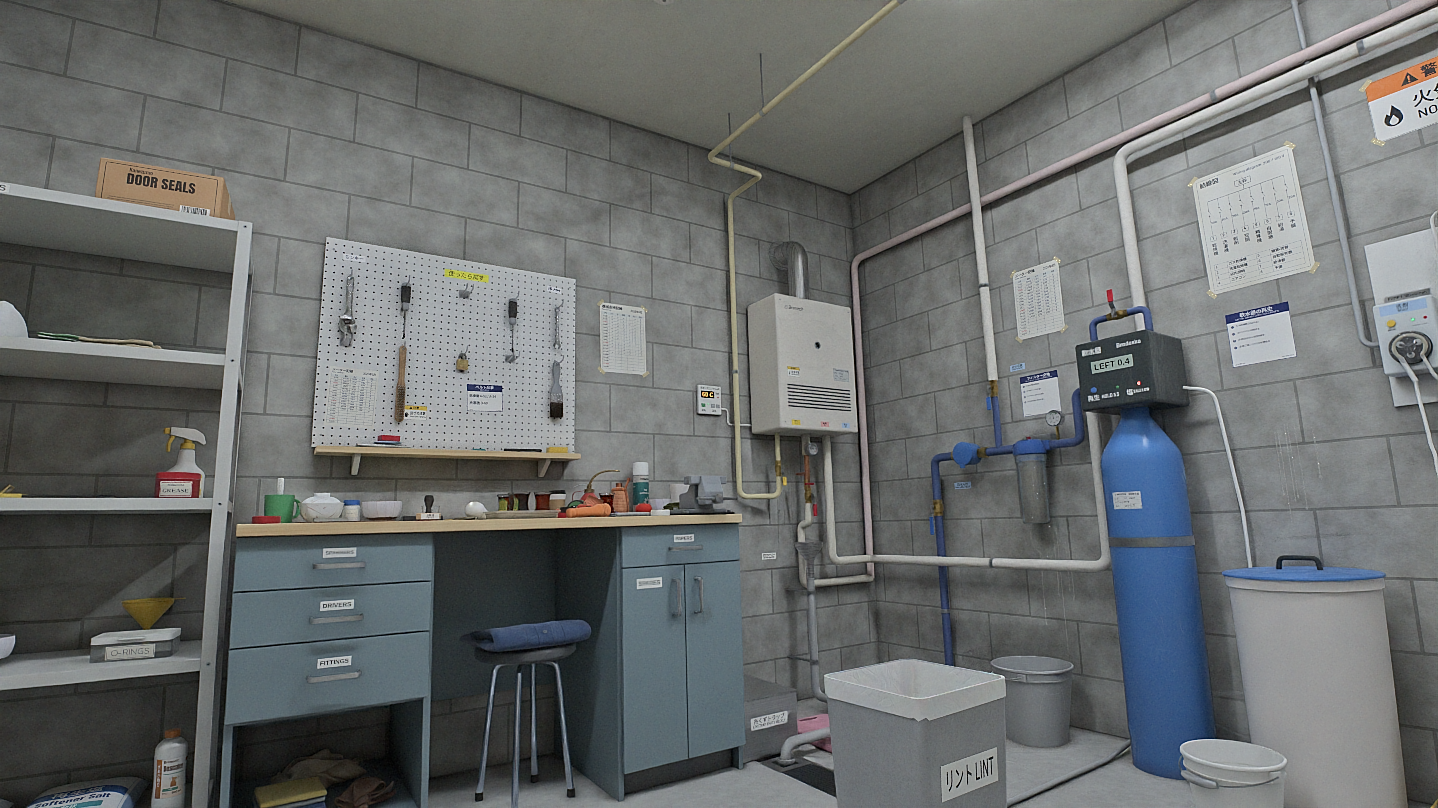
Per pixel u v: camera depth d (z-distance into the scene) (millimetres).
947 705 1416
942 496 3202
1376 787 1656
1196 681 2083
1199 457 2314
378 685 1737
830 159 3481
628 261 3002
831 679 1587
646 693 2135
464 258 2606
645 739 2110
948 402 3209
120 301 2007
